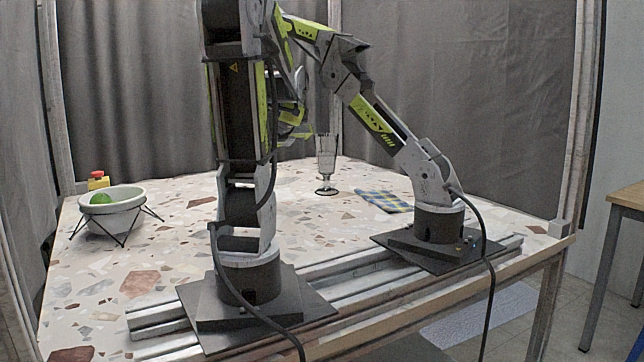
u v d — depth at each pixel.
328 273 0.691
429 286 0.658
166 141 1.401
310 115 1.694
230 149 0.548
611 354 1.529
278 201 1.160
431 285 0.660
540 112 0.947
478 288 0.712
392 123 0.792
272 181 0.523
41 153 0.909
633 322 1.724
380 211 1.065
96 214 0.847
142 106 1.356
